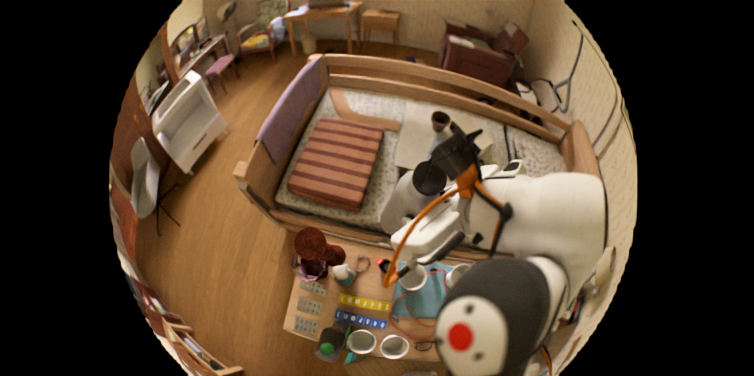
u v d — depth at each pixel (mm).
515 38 1541
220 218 1574
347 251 763
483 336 92
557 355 511
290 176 1060
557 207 136
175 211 1566
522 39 1488
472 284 123
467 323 105
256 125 2033
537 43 1585
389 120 1316
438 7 2046
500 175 239
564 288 107
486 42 2151
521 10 1484
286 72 2456
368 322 629
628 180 375
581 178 123
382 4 2201
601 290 441
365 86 1489
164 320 634
